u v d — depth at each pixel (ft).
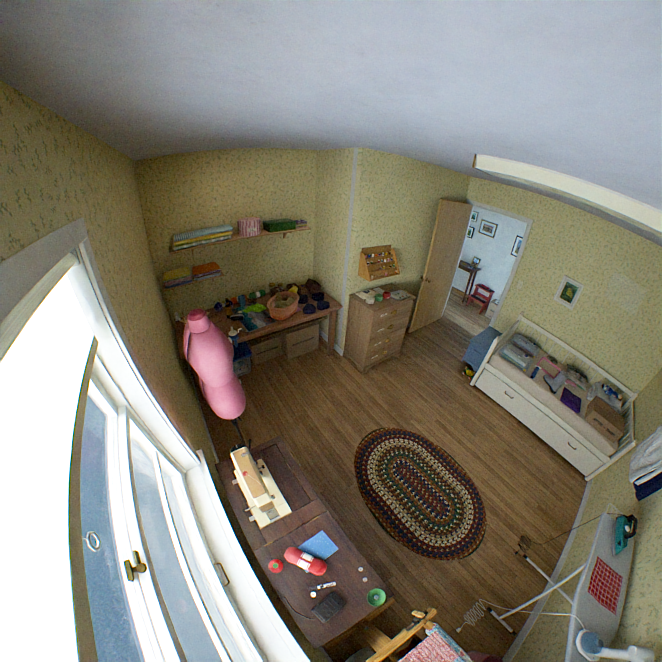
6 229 0.536
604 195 2.101
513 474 6.215
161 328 5.339
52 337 1.073
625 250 4.977
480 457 6.863
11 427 0.524
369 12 0.539
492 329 10.869
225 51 0.828
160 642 0.708
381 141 4.517
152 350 3.674
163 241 6.483
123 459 1.858
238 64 1.025
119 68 0.664
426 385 9.535
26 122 0.530
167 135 2.832
